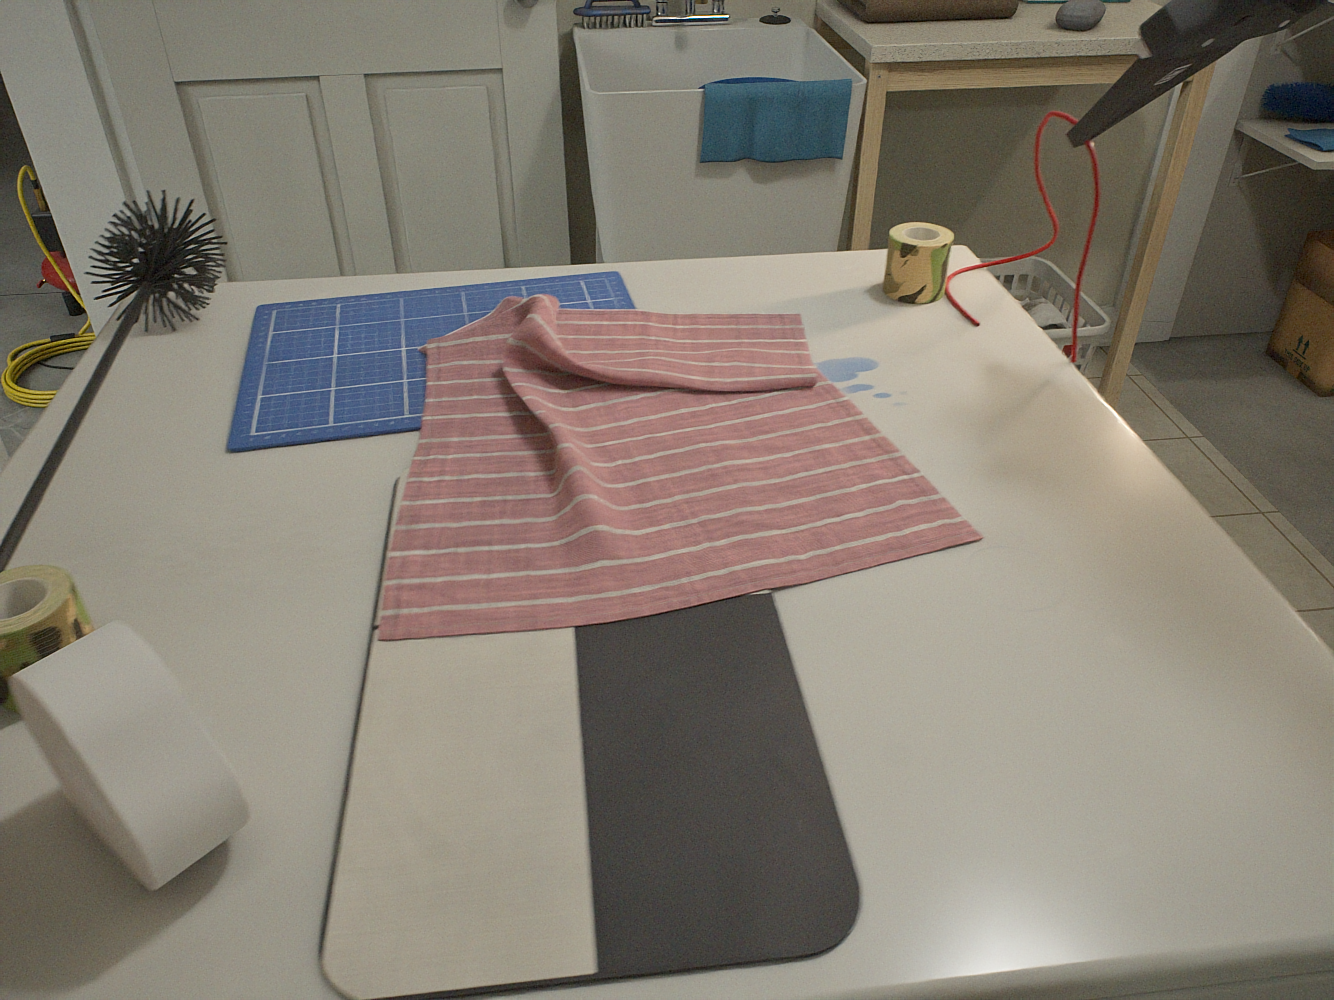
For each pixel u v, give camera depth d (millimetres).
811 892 412
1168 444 2475
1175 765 467
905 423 703
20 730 485
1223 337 2920
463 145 2284
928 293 848
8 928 404
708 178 1898
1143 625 541
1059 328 2487
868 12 2061
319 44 2120
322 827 441
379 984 382
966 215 2636
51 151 2213
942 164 2550
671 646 525
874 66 1969
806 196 1943
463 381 742
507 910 406
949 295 858
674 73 2219
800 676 512
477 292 866
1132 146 2581
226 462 667
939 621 544
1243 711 493
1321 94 2477
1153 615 547
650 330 806
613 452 667
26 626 470
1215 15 552
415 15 2116
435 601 552
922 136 2504
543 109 2261
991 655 523
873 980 386
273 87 2163
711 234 1969
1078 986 390
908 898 413
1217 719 489
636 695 498
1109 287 2806
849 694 502
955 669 516
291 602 557
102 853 431
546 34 2174
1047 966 390
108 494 639
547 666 514
